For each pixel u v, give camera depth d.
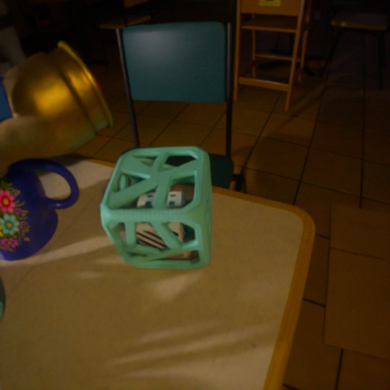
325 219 1.195
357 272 0.997
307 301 0.956
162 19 4.148
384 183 1.305
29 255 0.298
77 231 0.321
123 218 0.214
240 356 0.213
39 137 0.165
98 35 3.906
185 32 0.696
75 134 0.177
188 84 0.786
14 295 0.267
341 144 1.545
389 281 0.956
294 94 1.997
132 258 0.267
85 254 0.297
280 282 0.255
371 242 1.080
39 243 0.301
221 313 0.240
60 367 0.216
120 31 0.742
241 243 0.289
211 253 0.284
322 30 3.115
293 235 0.289
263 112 1.849
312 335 0.871
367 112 1.763
